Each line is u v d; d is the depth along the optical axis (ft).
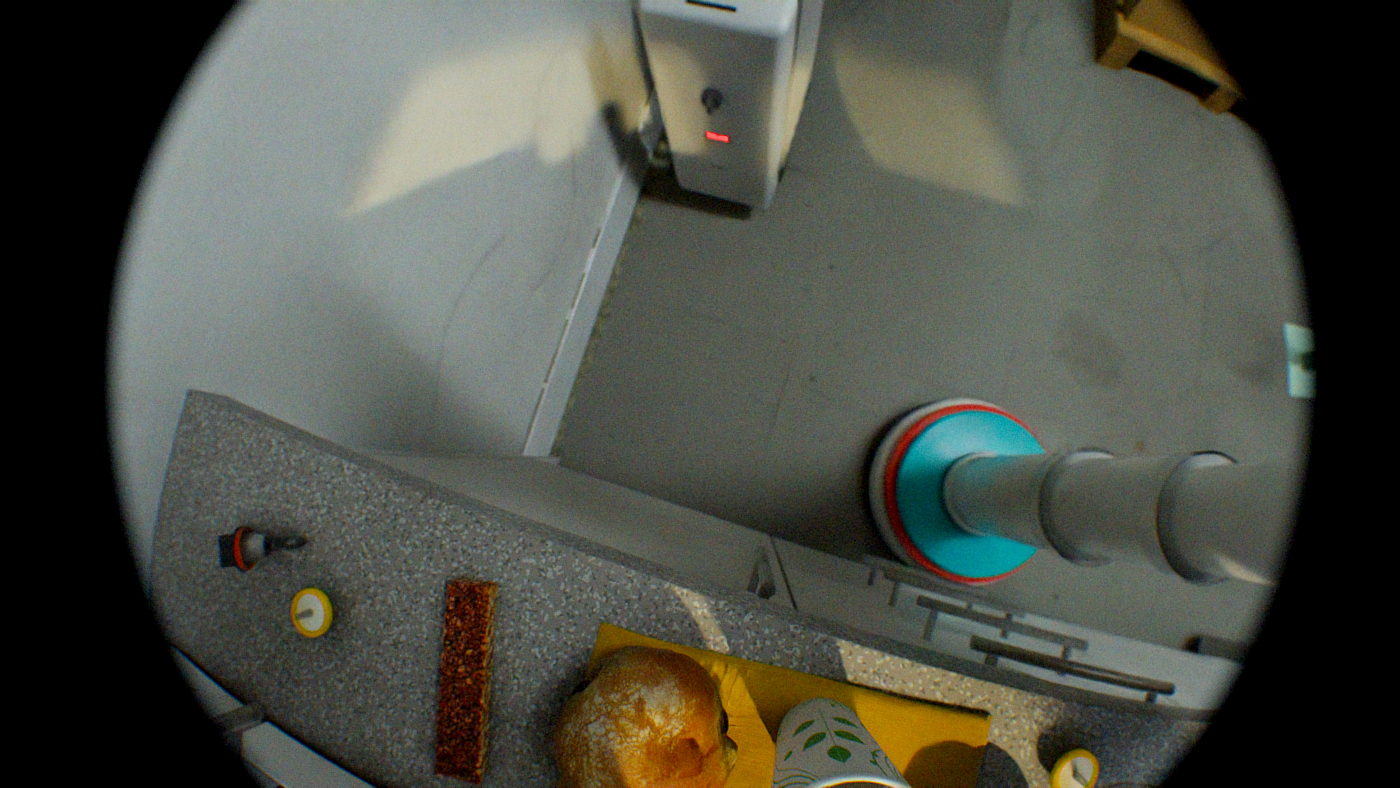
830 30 4.521
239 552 1.015
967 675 0.991
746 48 2.438
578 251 3.613
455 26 1.847
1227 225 4.013
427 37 1.735
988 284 4.079
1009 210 4.159
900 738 0.972
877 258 4.169
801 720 0.906
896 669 1.001
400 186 1.864
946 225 4.174
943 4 4.500
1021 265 4.084
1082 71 4.315
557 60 2.615
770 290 4.186
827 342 4.093
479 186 2.337
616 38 3.165
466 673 1.017
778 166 3.666
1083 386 3.907
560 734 0.887
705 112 3.043
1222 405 3.795
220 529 1.138
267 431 1.166
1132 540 1.671
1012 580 3.730
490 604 1.043
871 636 1.099
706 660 1.021
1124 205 4.102
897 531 3.459
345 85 1.481
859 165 4.299
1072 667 1.288
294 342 1.597
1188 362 3.870
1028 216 4.142
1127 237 4.060
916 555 3.423
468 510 1.108
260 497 1.142
